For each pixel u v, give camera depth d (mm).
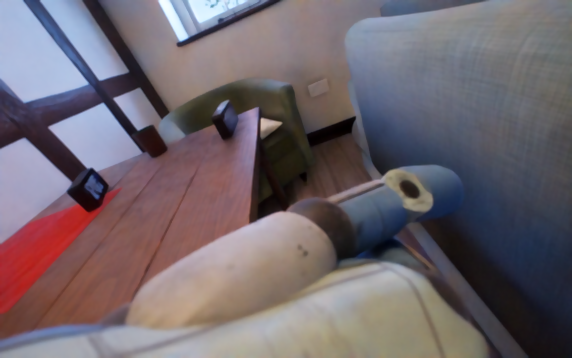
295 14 1547
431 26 405
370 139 963
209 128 844
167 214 430
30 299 366
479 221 432
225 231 328
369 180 1418
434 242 702
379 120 762
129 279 319
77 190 547
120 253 380
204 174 519
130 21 1518
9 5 928
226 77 1725
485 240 437
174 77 1705
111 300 298
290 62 1696
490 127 321
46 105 930
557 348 359
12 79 849
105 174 848
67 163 932
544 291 340
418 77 449
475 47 311
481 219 424
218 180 469
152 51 1612
